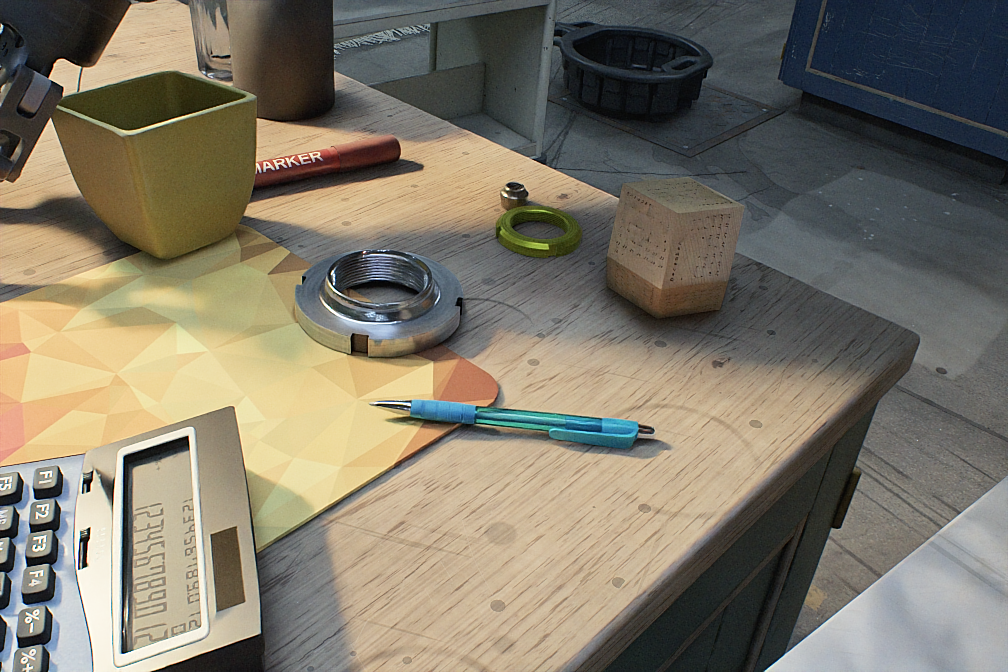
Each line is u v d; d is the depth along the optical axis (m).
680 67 2.960
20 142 0.542
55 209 0.643
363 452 0.472
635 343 0.568
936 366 2.034
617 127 2.916
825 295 0.628
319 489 0.449
